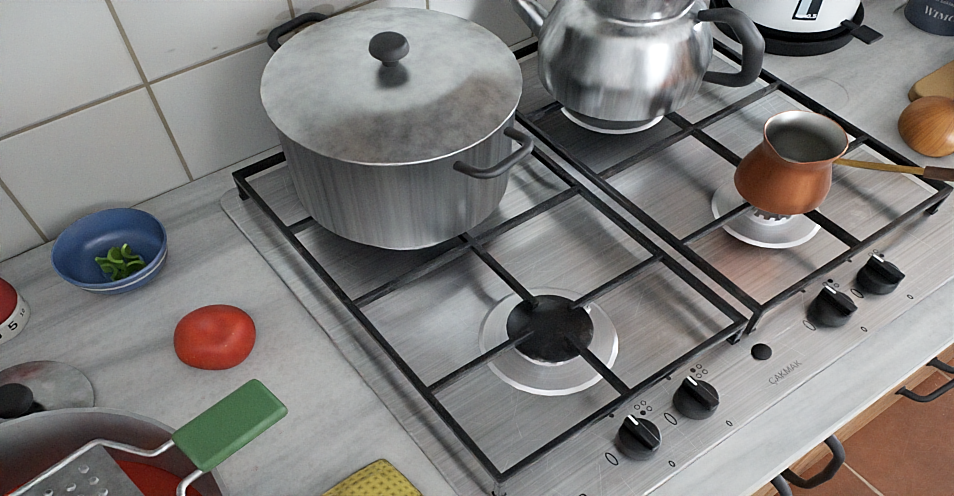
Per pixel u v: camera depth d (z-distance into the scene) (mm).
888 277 769
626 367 727
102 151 778
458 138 656
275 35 755
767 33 1003
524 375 718
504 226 776
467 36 729
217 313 711
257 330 758
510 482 661
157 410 707
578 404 704
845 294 760
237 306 774
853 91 971
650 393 712
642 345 742
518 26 1001
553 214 839
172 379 726
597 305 768
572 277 789
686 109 939
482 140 661
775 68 997
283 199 849
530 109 938
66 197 792
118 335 754
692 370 726
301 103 672
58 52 679
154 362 736
